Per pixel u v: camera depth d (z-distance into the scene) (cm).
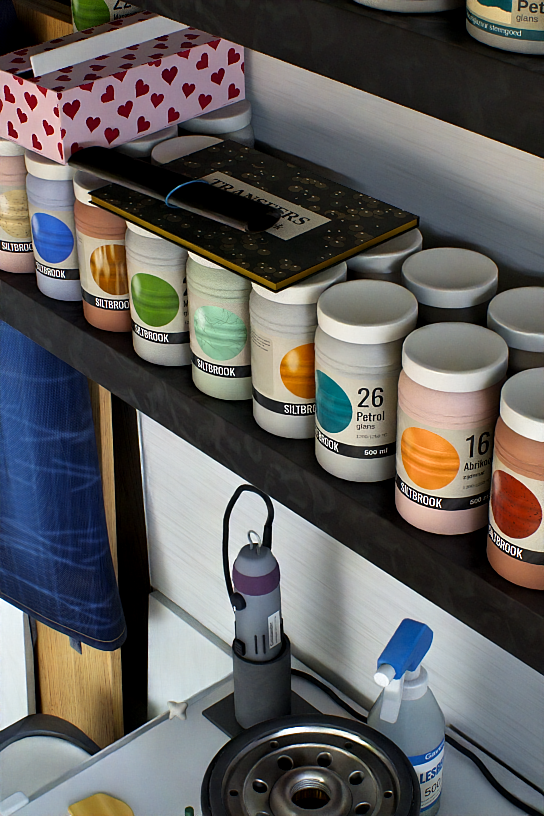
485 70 87.6
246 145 145.0
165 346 129.6
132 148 138.0
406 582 112.8
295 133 144.5
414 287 114.2
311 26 97.7
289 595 177.3
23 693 224.6
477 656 153.6
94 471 184.9
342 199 124.6
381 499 114.0
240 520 179.4
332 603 170.8
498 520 103.9
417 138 131.9
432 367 103.5
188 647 197.9
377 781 127.6
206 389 126.3
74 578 189.9
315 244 117.7
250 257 116.0
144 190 123.7
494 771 154.1
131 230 126.5
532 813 148.6
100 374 137.1
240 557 156.3
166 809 158.7
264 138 148.4
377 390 111.1
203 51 140.1
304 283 114.2
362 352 109.7
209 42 140.3
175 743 166.8
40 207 136.5
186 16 107.4
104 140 135.7
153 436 187.8
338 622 171.3
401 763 128.4
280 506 171.5
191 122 142.8
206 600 193.3
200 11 105.9
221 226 120.7
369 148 137.2
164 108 139.4
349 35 95.2
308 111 141.8
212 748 166.0
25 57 137.7
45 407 179.2
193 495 185.7
